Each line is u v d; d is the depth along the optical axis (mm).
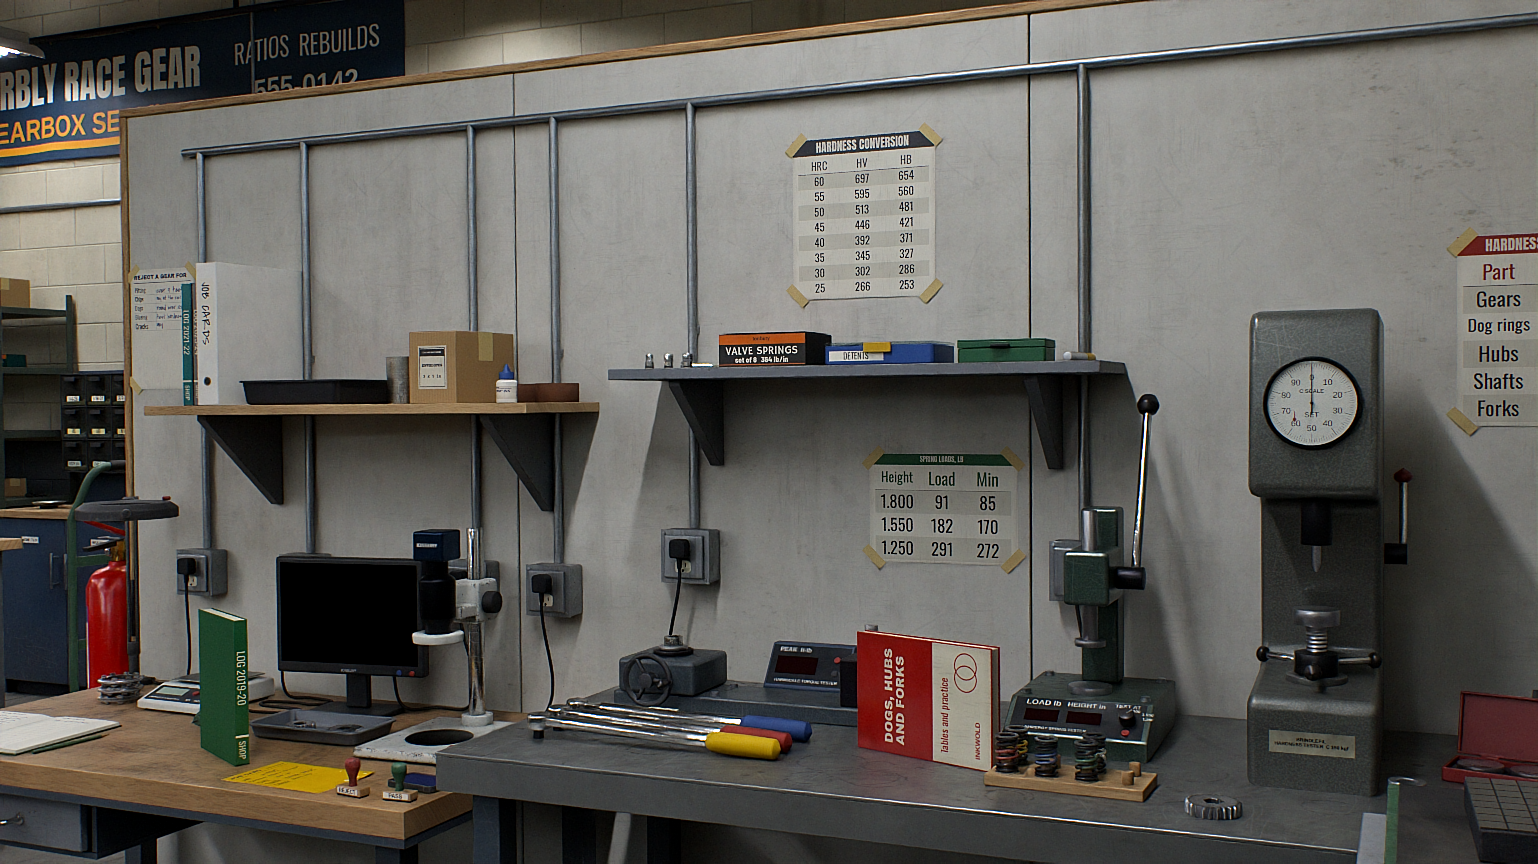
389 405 2851
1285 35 2434
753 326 2835
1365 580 2177
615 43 6344
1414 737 2323
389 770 2572
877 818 1992
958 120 2661
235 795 2447
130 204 3475
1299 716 2016
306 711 2935
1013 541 2638
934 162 2679
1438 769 2123
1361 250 2396
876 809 1992
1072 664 2603
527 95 3026
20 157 7780
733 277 2849
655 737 2277
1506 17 2284
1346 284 2406
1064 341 2594
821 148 2767
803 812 2035
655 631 2938
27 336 7815
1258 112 2454
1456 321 2342
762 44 2814
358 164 3204
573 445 3003
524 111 3030
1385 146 2377
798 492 2806
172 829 2808
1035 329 2614
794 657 2651
